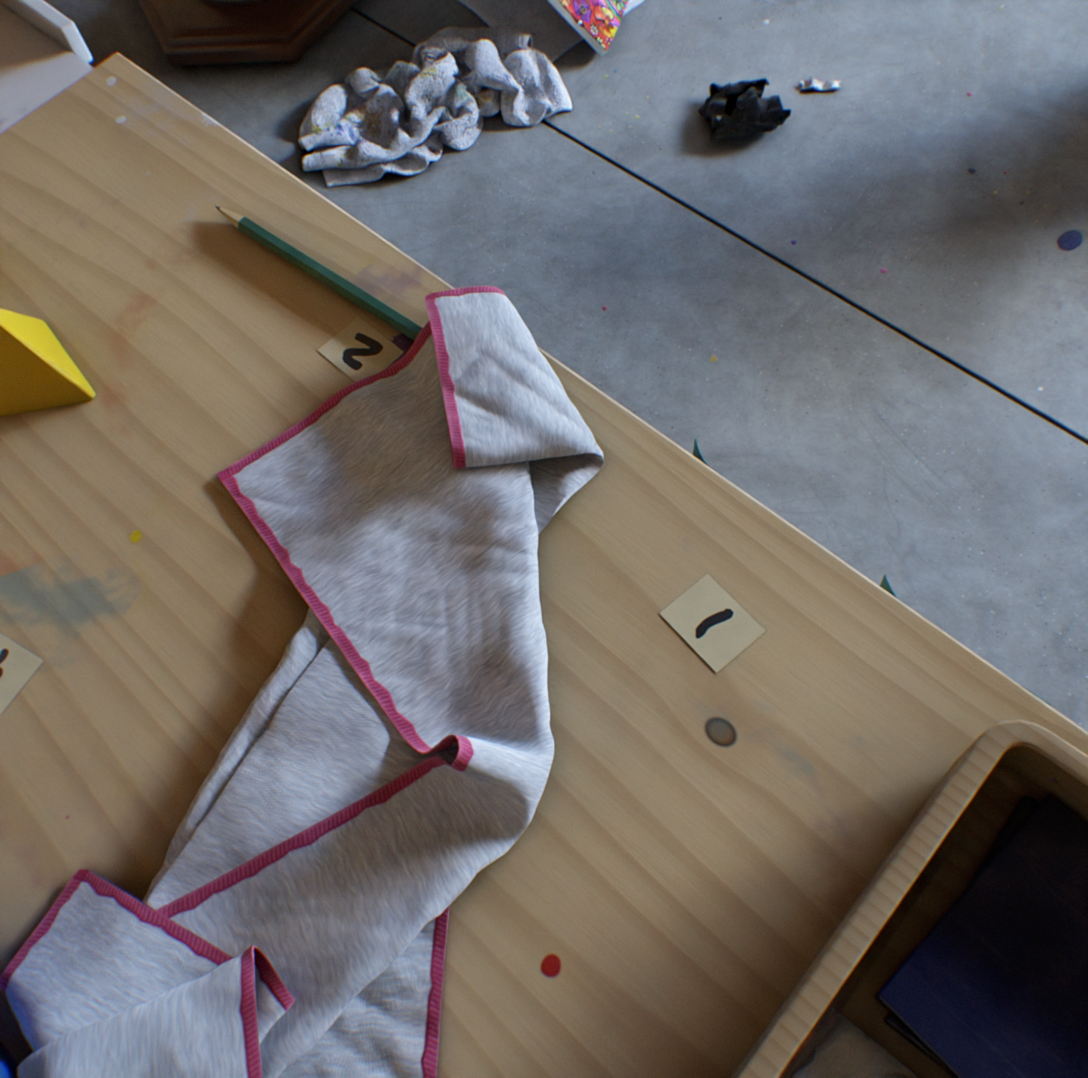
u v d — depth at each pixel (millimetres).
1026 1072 293
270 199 499
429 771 356
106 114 538
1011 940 309
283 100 1871
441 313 434
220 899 344
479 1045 323
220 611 400
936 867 331
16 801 372
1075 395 1448
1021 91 1724
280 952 337
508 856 349
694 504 404
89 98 545
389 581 391
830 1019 313
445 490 404
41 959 339
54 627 403
